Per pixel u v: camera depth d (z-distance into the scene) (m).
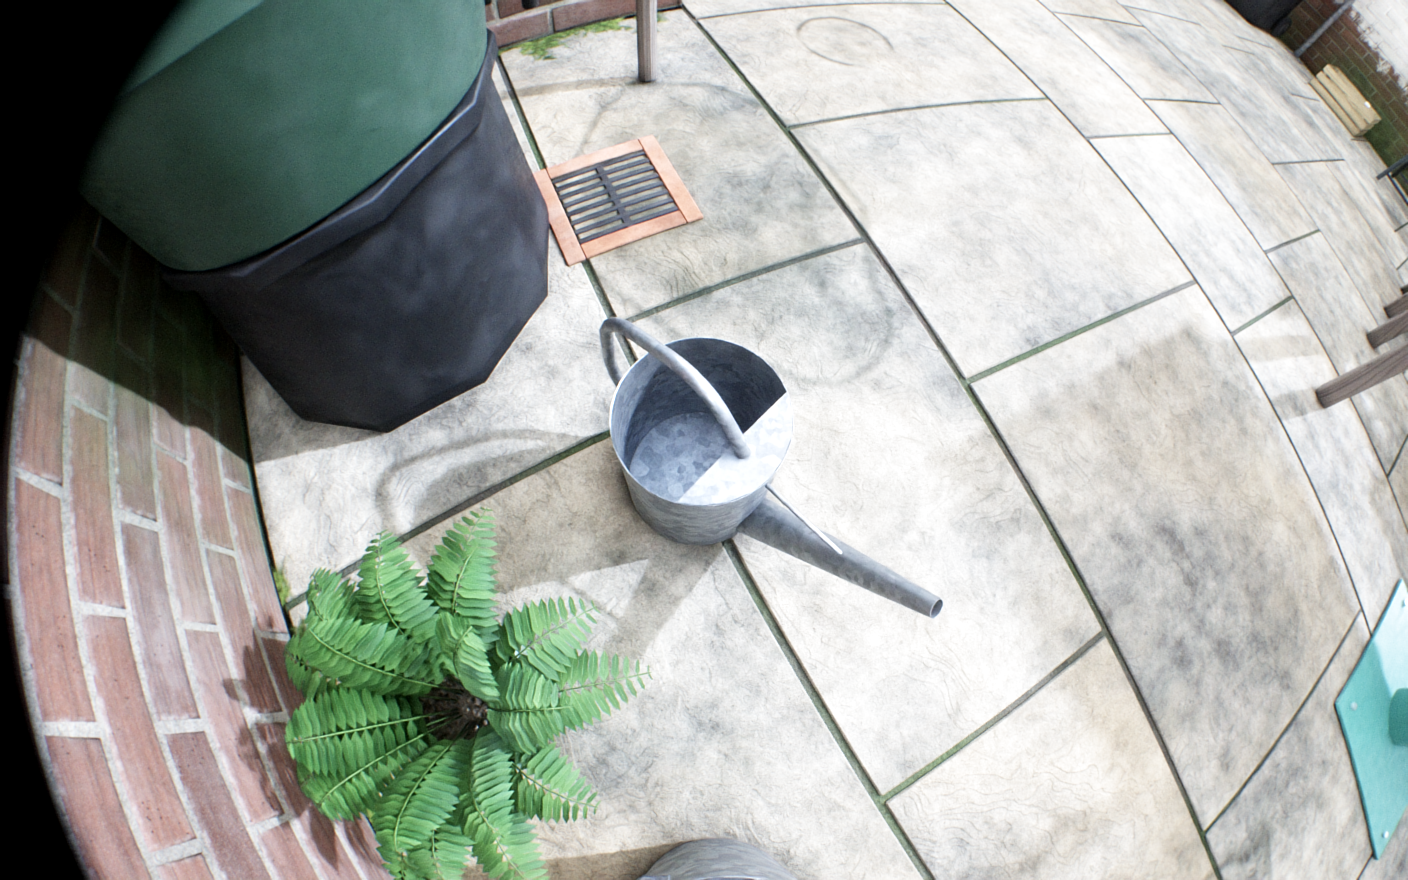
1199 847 0.797
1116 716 0.816
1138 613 0.869
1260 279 1.239
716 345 0.599
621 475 0.729
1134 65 1.422
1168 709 0.842
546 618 0.448
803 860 0.663
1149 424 0.974
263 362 0.480
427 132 0.384
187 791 0.264
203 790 0.285
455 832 0.370
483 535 0.464
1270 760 0.877
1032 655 0.805
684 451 0.753
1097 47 1.389
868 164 0.968
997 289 0.959
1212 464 0.997
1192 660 0.876
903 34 1.134
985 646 0.791
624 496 0.724
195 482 0.441
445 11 0.304
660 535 0.724
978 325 0.927
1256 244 1.288
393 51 0.281
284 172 0.277
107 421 0.288
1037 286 0.987
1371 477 1.187
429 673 0.438
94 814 0.147
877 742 0.723
